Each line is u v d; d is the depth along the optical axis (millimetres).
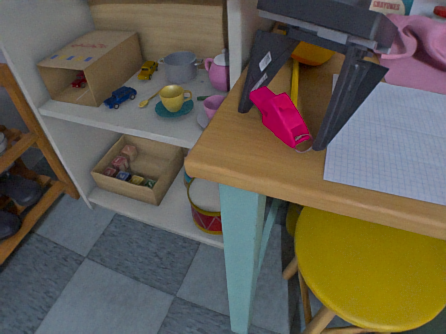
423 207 188
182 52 687
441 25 309
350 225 465
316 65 330
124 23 699
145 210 829
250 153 233
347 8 179
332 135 226
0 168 649
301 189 206
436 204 189
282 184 209
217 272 757
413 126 250
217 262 777
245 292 433
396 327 348
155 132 544
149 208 833
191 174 237
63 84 674
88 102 630
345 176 210
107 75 621
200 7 606
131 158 950
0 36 503
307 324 539
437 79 311
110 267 772
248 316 521
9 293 712
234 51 365
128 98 619
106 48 616
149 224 867
